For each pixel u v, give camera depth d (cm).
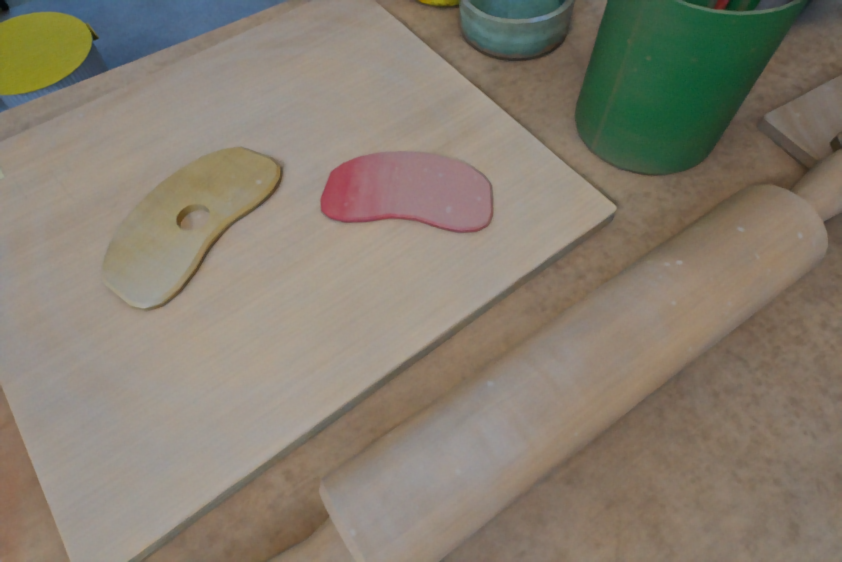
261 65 36.5
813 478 24.4
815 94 34.6
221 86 35.6
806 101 34.3
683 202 31.9
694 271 24.0
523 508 24.0
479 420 21.0
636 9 26.0
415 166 31.5
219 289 28.3
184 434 24.7
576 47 38.6
